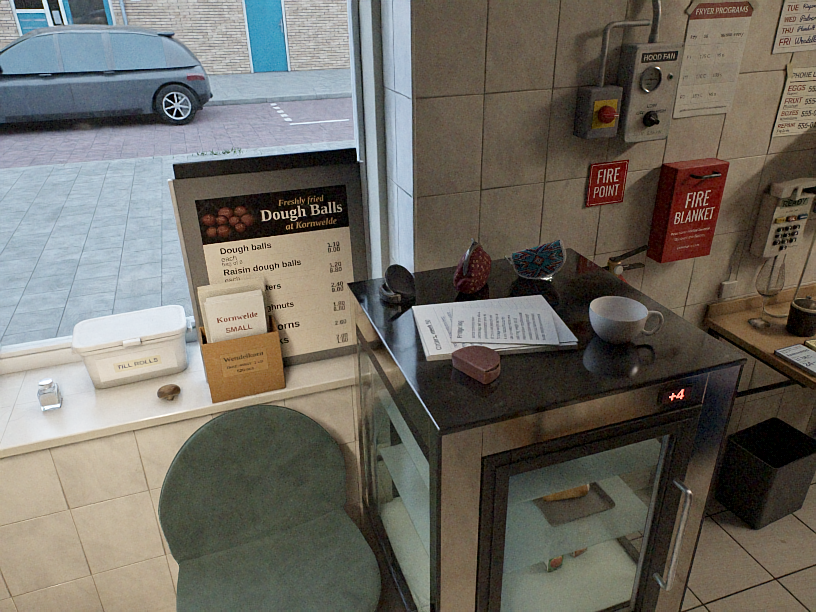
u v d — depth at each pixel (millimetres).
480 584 1210
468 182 1710
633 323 1194
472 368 1131
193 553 1647
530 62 1624
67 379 1835
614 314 1294
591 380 1130
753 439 2455
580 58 1666
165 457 1757
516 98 1653
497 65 1598
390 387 1289
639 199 1930
